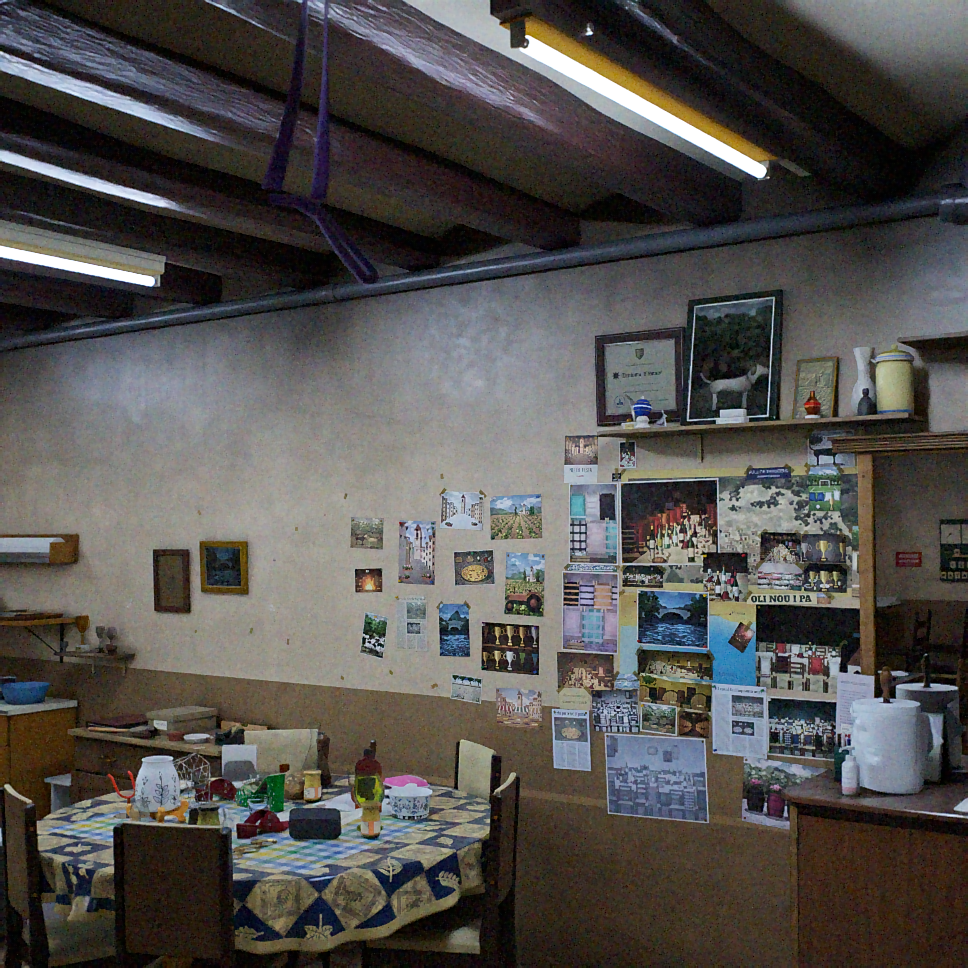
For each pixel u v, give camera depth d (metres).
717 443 4.399
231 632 5.770
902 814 3.453
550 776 4.754
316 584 5.474
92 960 3.751
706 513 4.413
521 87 3.255
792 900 3.689
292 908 3.436
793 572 4.222
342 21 2.667
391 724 5.208
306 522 5.519
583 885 4.657
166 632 6.028
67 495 6.501
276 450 5.638
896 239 4.056
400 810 4.142
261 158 4.159
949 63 3.391
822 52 3.224
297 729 5.024
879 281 4.084
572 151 3.531
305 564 5.515
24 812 3.660
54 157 3.619
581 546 4.704
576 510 4.722
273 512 5.638
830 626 4.143
